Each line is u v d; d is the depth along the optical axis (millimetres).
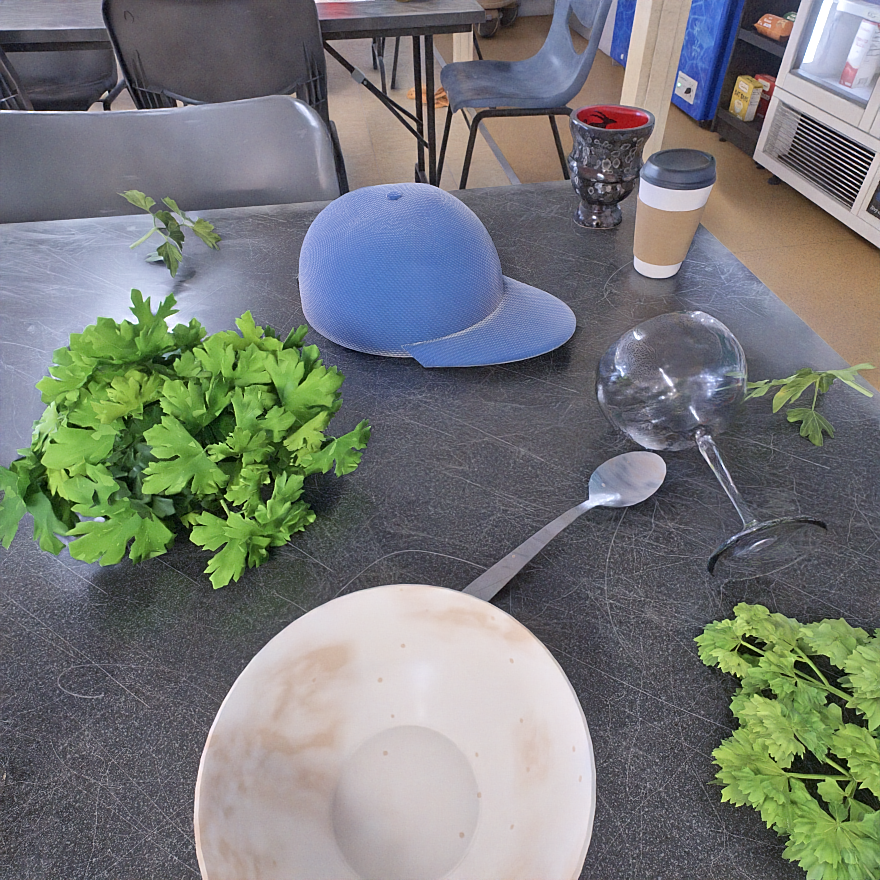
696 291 630
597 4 1951
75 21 1515
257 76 1516
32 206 820
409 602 317
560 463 463
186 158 842
